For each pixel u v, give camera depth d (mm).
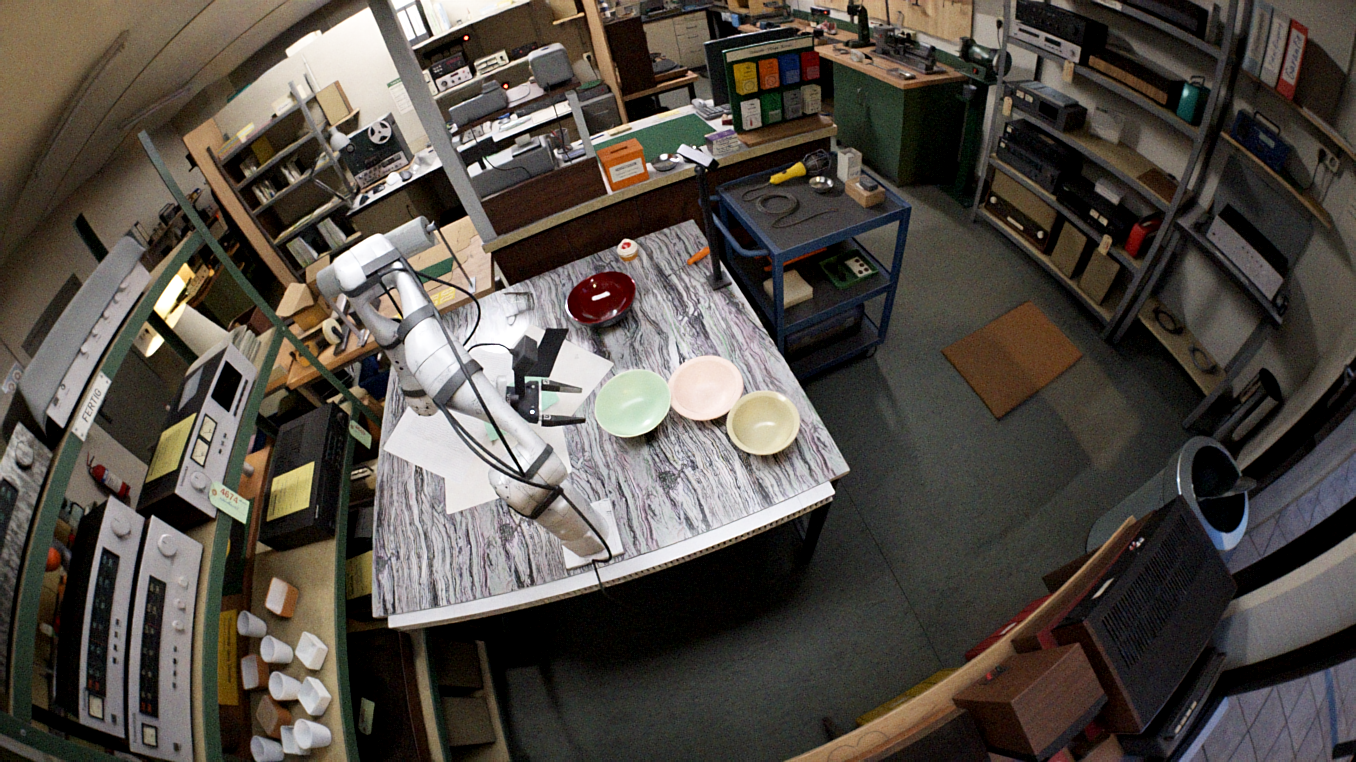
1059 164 1701
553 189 1512
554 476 624
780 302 1487
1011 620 1087
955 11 2136
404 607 790
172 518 511
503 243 1574
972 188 2728
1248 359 809
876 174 3034
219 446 636
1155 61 1027
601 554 816
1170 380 1417
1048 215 1906
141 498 478
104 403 1719
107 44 590
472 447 543
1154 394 1416
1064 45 1283
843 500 1612
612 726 1190
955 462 1584
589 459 984
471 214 1462
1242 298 947
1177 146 1116
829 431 1824
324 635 731
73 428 264
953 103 2484
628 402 1048
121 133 1659
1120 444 1353
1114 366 1599
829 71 3929
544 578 811
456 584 821
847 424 1825
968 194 2688
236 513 610
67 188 1243
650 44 4961
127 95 1223
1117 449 1346
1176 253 1302
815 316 1603
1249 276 755
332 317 1689
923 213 2645
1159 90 929
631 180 1587
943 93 2408
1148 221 1335
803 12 3766
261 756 440
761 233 1428
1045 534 1264
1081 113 1500
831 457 873
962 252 2346
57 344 264
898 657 1165
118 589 265
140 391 2234
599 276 1287
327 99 2439
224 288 3261
